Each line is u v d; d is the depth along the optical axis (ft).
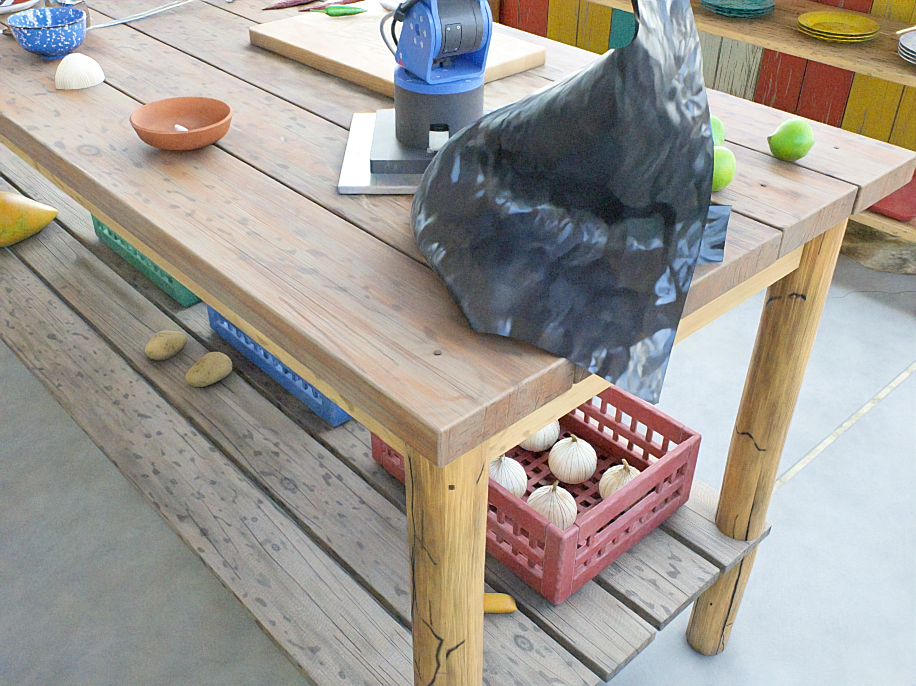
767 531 4.452
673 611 4.025
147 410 5.124
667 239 2.434
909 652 4.915
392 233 2.784
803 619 5.085
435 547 2.554
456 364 2.229
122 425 5.015
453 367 2.219
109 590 5.187
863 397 6.748
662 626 4.000
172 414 5.098
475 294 2.317
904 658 4.883
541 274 2.377
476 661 2.900
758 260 2.795
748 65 9.432
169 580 5.252
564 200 2.477
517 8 11.472
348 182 3.003
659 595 4.094
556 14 11.046
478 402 2.108
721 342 7.313
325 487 4.634
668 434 4.423
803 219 2.907
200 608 5.092
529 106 2.322
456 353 2.267
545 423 2.716
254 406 5.162
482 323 2.280
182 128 3.291
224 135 3.289
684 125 2.235
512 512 3.959
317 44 4.086
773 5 8.189
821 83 8.930
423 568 2.640
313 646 3.852
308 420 5.068
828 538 5.587
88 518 5.643
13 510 5.691
